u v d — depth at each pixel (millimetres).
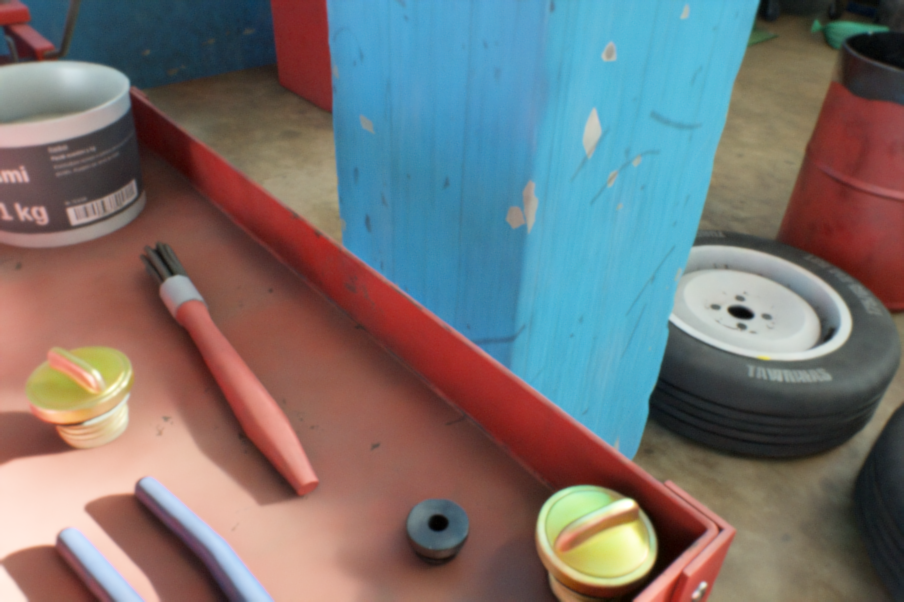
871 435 1381
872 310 1416
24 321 479
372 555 344
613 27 554
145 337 470
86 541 331
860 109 1529
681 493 316
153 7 2627
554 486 379
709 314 1460
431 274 741
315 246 498
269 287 520
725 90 718
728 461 1314
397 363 457
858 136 1549
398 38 639
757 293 1516
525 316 668
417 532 337
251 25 2902
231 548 335
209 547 329
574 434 350
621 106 611
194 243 565
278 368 449
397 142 701
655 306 847
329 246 481
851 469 1309
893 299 1685
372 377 446
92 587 314
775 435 1271
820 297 1486
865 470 1201
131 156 574
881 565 1096
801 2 4277
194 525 337
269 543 347
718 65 686
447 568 339
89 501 363
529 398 368
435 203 690
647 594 276
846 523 1211
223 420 412
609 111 602
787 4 4224
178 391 430
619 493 340
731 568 1133
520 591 331
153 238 569
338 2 693
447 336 408
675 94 659
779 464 1312
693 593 304
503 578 336
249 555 341
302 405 424
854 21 3955
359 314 484
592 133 602
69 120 507
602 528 308
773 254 1586
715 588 1103
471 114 604
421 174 691
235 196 579
